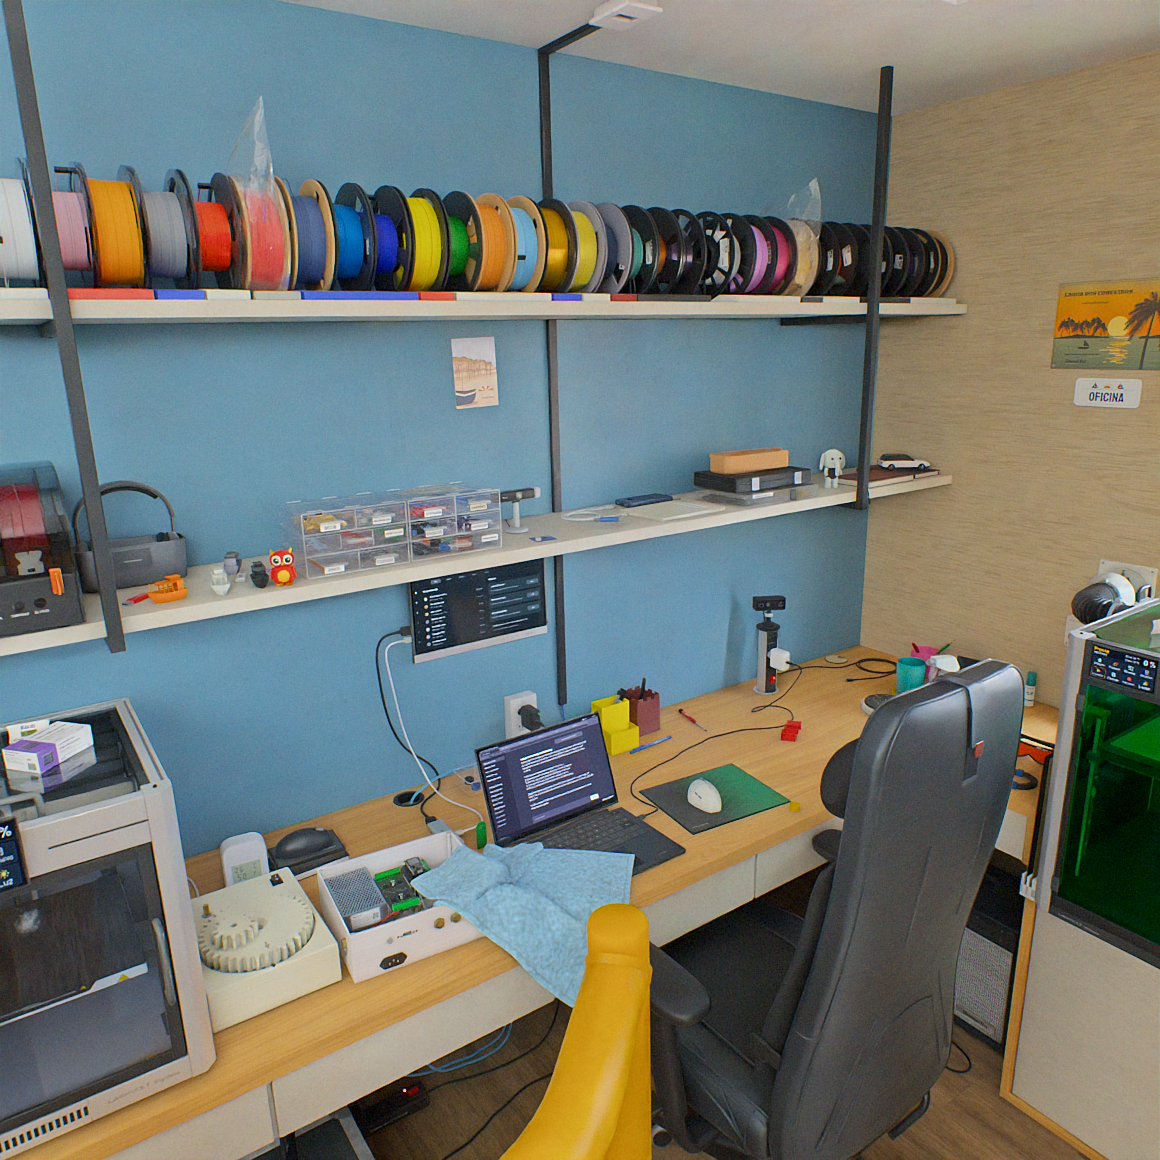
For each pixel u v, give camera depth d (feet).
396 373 6.087
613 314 5.868
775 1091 4.624
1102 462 7.299
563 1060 3.122
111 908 4.402
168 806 3.787
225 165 5.226
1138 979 5.906
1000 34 6.090
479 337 6.386
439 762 6.928
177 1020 3.984
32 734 4.105
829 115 7.884
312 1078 4.386
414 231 5.059
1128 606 6.527
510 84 6.129
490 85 6.049
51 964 4.004
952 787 4.133
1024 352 7.683
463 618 6.715
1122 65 6.689
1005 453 7.979
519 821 5.955
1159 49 6.473
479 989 4.884
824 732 7.585
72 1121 3.812
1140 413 6.998
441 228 5.189
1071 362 7.356
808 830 6.327
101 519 4.314
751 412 8.077
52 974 3.939
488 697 7.067
